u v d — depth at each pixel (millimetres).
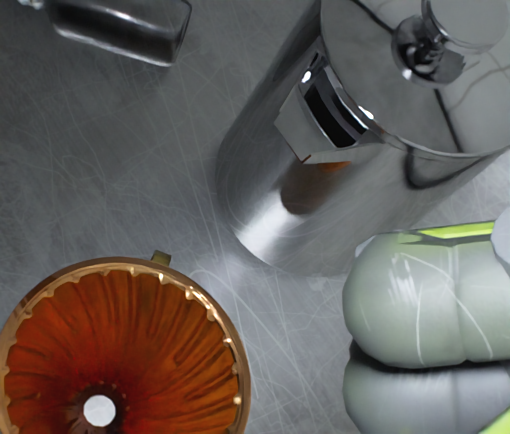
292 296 653
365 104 468
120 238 638
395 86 473
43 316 537
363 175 508
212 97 675
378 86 471
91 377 593
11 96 646
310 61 478
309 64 477
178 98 670
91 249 632
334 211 552
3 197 628
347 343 653
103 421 608
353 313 120
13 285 616
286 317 649
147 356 579
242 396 539
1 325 609
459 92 479
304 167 535
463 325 116
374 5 481
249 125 581
